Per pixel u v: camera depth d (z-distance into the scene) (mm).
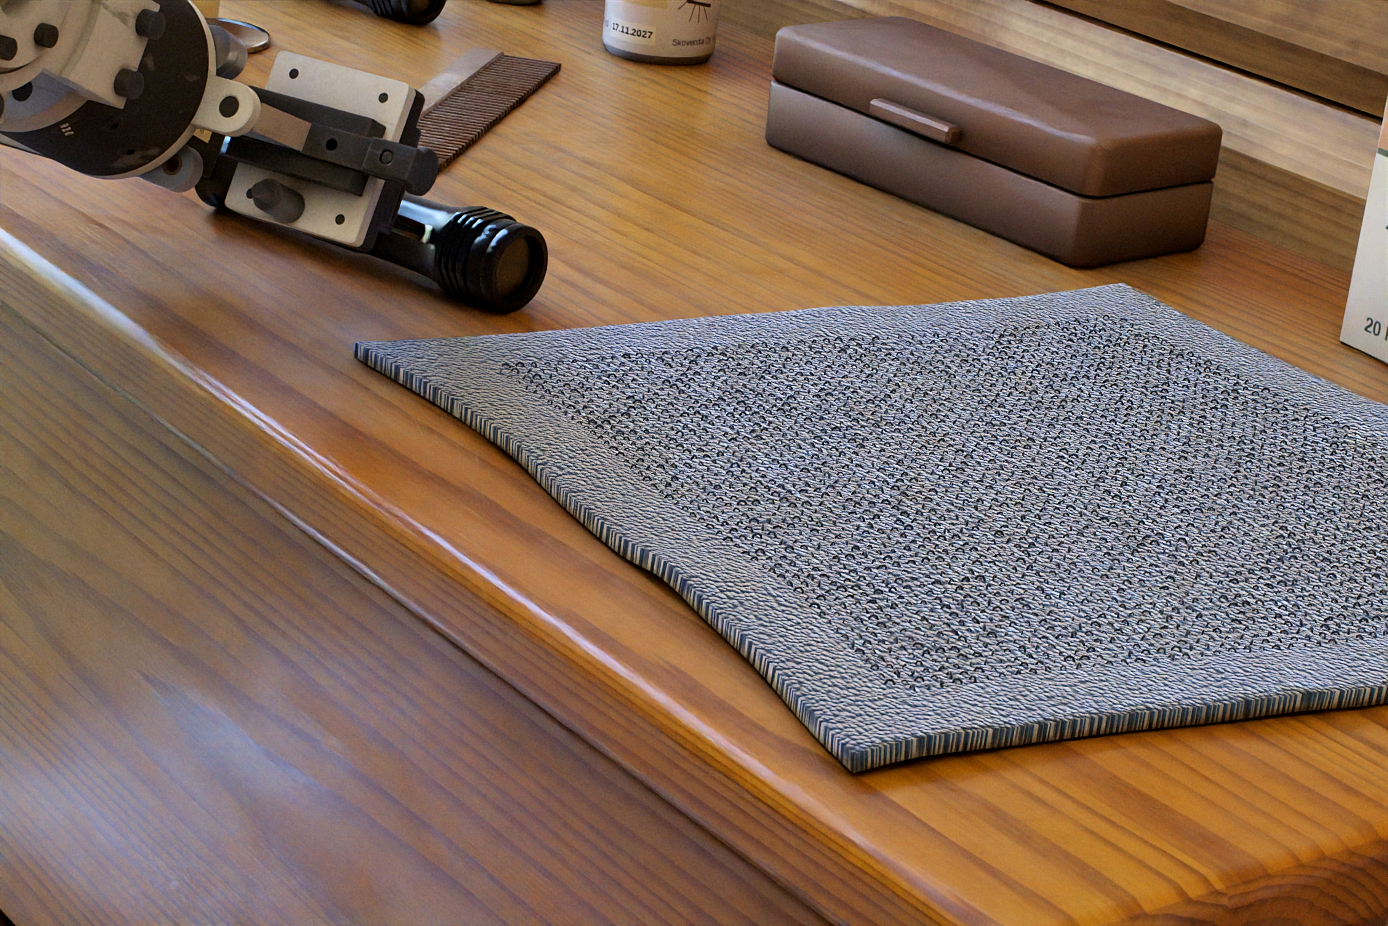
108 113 761
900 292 953
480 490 762
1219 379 890
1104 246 996
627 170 1053
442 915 779
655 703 661
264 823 855
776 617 693
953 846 609
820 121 1077
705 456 789
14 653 987
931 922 590
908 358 879
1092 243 992
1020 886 596
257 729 851
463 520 742
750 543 733
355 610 794
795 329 891
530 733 731
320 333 861
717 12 1210
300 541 814
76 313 874
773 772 633
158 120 778
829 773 634
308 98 809
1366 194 1025
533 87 1139
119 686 923
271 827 852
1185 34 1091
